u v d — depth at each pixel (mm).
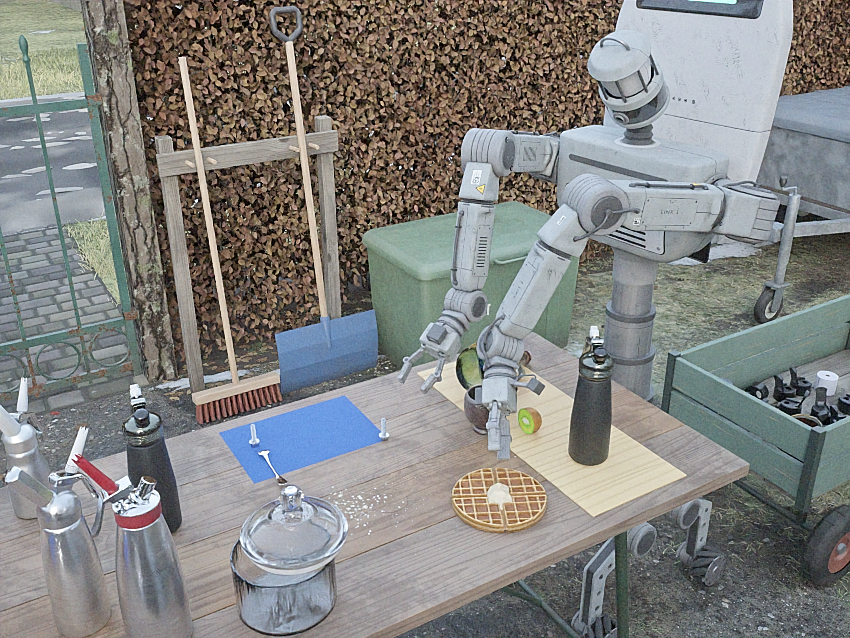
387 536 1501
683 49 1922
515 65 4115
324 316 3416
